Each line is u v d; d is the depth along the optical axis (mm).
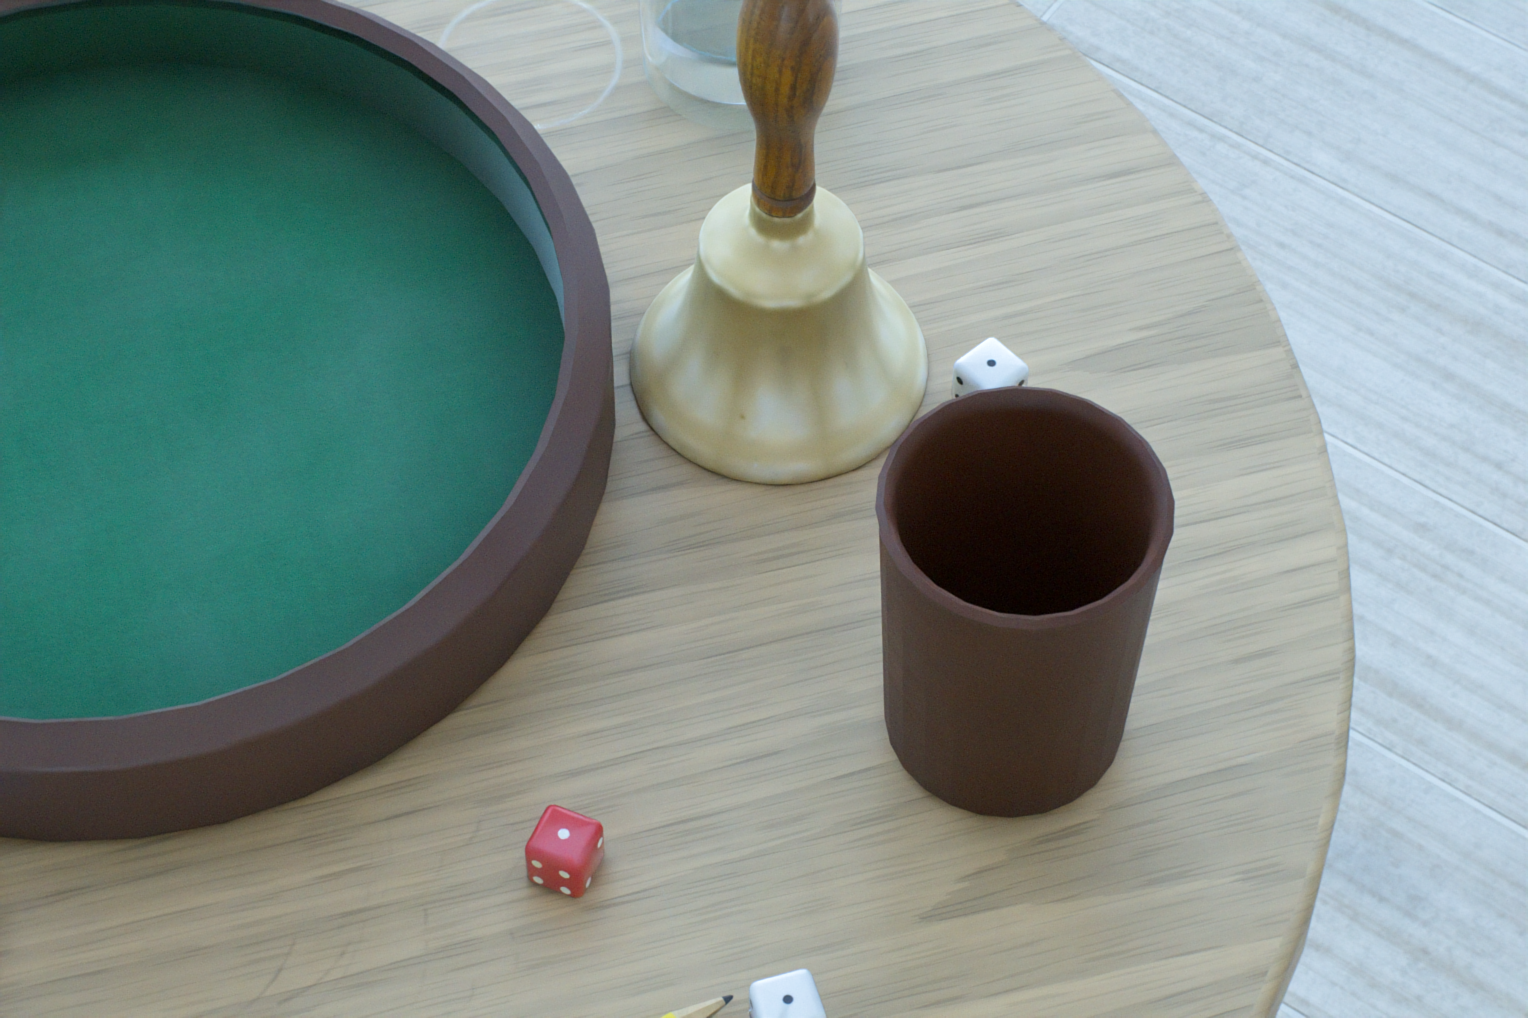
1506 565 1914
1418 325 2009
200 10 1059
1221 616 977
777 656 969
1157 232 1056
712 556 988
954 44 1099
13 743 904
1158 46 2130
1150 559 873
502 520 940
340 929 920
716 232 981
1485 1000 1764
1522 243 2044
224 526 979
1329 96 2108
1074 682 887
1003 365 1006
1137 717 958
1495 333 2006
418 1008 907
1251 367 1027
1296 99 2107
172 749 906
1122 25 2140
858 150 1073
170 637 958
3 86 1071
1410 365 1992
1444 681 1872
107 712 944
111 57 1074
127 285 1027
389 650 921
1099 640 876
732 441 998
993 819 939
